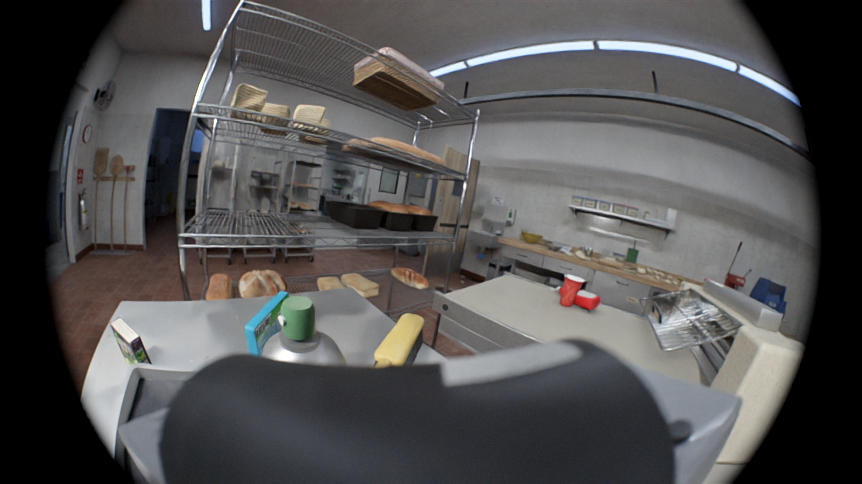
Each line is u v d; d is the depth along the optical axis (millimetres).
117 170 905
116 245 1045
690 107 958
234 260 2433
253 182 2779
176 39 854
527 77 2264
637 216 2196
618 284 1822
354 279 1109
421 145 4906
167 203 3345
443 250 3696
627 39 998
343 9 1407
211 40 1264
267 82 2453
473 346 602
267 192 2987
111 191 878
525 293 830
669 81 1122
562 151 2899
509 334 530
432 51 2135
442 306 680
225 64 1829
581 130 2671
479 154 3893
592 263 2012
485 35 1690
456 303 648
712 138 1255
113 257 905
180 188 329
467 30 1666
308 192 3432
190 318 275
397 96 1030
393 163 1192
